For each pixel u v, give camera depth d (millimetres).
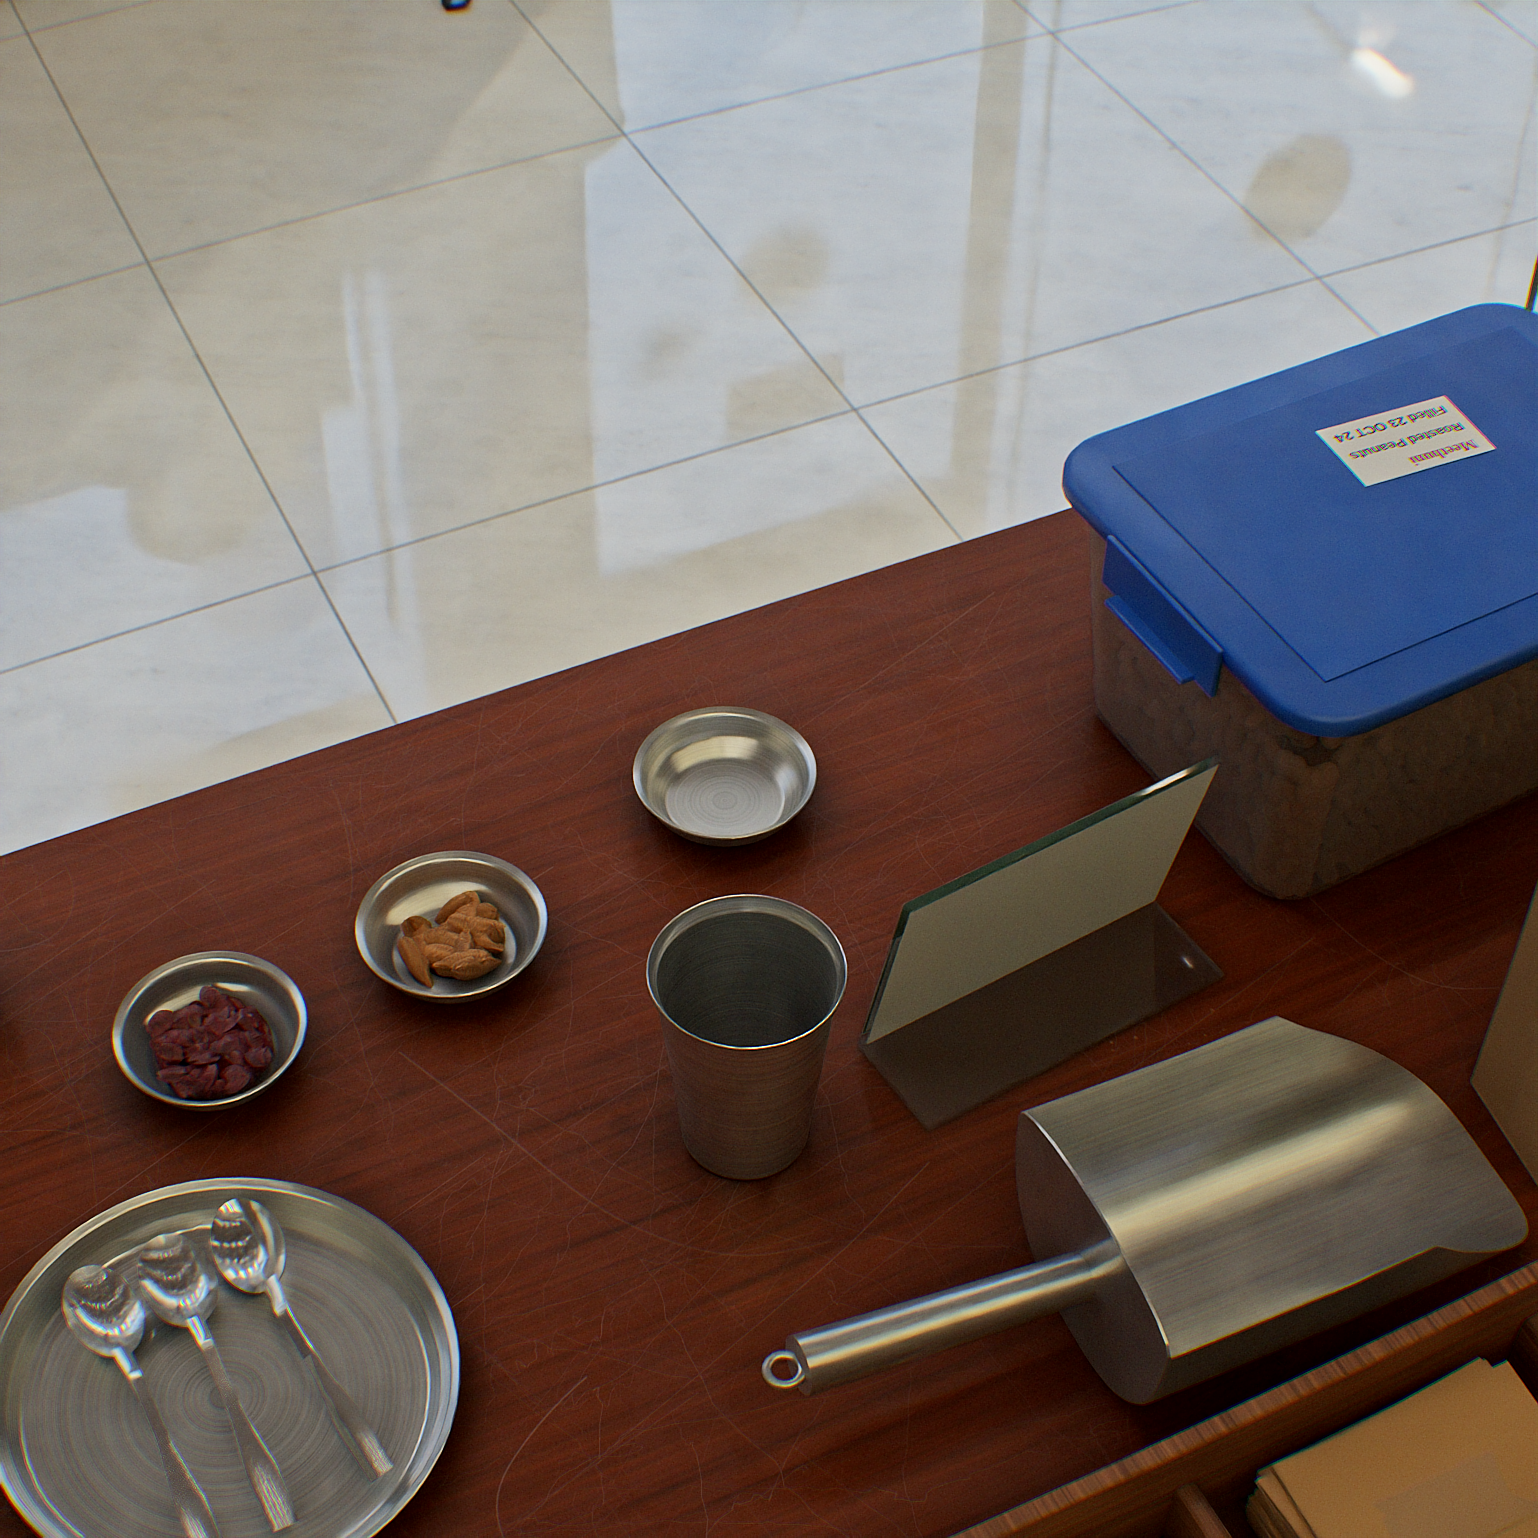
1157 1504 899
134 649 2550
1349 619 1061
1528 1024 1019
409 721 1210
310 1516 930
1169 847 1092
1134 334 2922
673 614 2593
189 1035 1067
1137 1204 1020
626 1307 996
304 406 2813
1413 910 1139
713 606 2601
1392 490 1118
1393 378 1172
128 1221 1005
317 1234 1013
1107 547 1099
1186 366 2884
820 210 3079
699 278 2980
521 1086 1068
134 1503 931
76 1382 965
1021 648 1249
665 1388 972
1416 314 2965
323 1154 1042
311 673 2530
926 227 3058
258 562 2639
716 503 2709
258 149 3165
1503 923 1134
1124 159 3171
